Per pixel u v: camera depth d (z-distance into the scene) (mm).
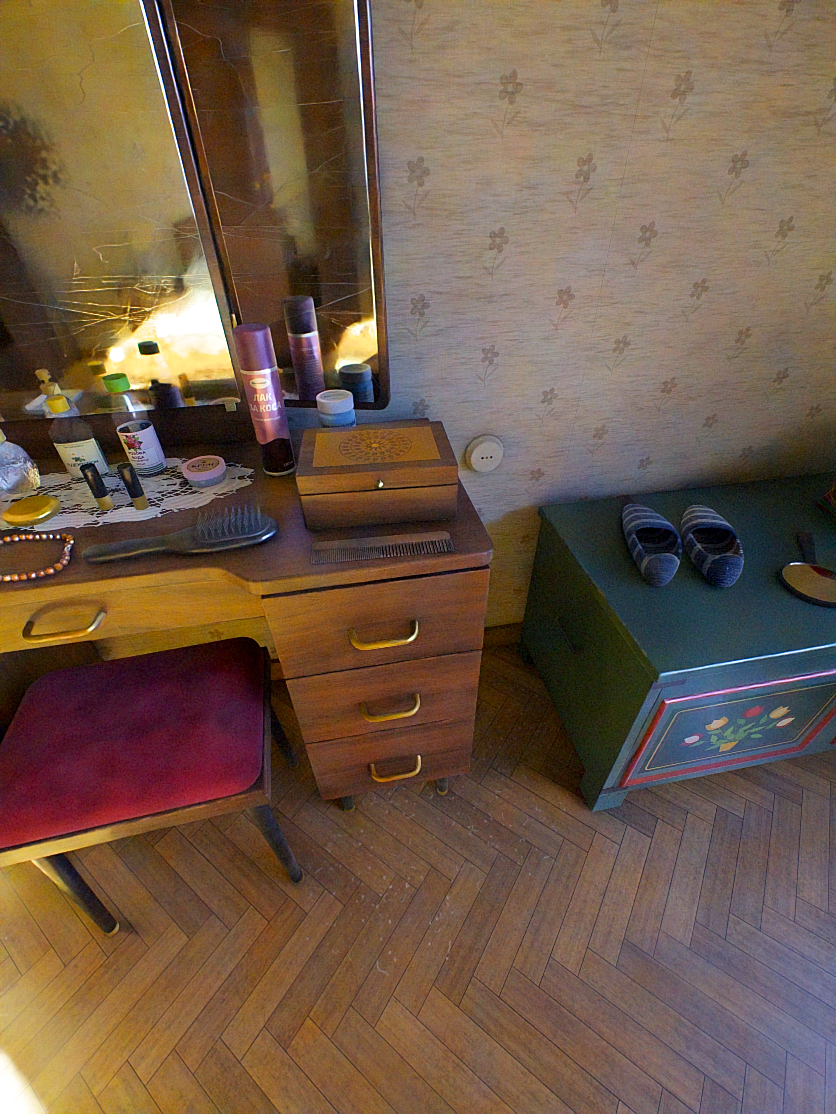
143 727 691
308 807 1050
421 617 640
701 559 857
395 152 686
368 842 992
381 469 580
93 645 1117
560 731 1182
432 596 619
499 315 849
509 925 878
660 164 753
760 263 874
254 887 933
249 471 757
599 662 907
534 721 1204
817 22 681
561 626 1059
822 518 1010
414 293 803
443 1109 706
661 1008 787
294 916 895
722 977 816
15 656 864
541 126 698
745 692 818
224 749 668
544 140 708
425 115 668
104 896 926
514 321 860
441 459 597
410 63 633
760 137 754
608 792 976
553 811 1034
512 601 1317
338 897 917
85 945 867
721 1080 723
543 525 1086
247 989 815
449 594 623
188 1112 709
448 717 801
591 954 843
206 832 1014
